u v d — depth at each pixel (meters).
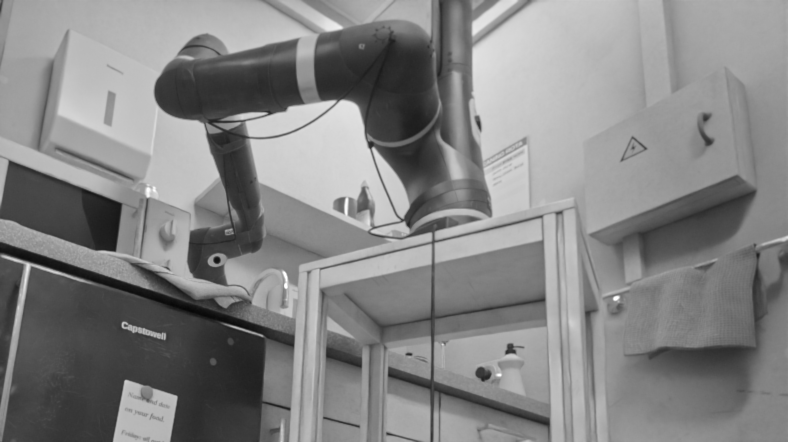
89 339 1.099
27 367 1.036
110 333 1.120
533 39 2.164
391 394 1.510
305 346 1.078
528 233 0.893
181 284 1.175
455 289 1.122
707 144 1.524
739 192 1.521
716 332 1.440
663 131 1.624
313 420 1.034
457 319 1.214
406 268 0.993
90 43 1.748
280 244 2.161
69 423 1.057
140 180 1.820
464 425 1.626
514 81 2.200
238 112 1.181
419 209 1.117
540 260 1.002
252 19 2.259
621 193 1.687
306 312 1.092
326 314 1.100
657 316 1.576
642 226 1.689
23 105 1.763
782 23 1.534
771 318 1.442
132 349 1.137
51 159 1.310
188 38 2.098
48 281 1.077
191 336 1.204
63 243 1.102
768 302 1.453
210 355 1.220
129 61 1.804
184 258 1.438
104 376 1.102
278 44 1.094
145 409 1.131
